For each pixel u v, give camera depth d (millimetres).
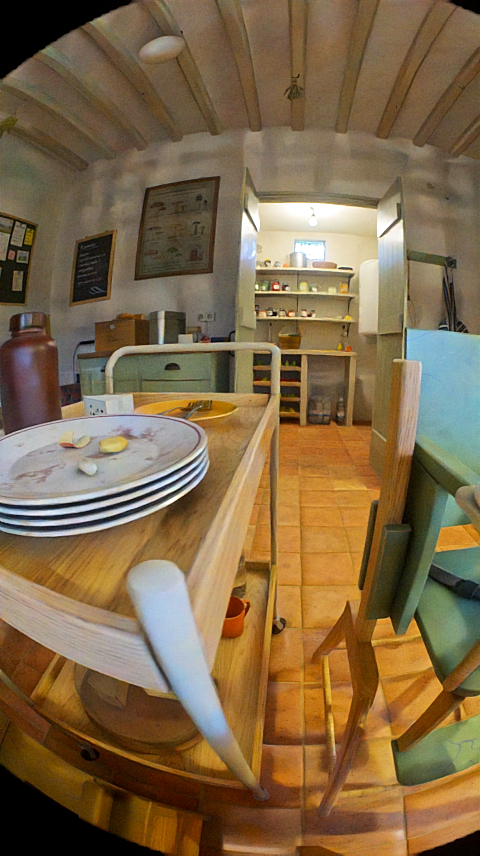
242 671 453
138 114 1256
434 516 276
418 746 244
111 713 276
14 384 274
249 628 570
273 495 717
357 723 297
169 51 477
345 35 554
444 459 271
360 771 345
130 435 327
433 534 281
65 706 250
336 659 748
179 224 1955
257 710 347
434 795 188
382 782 293
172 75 884
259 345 689
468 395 430
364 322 3314
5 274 1421
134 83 806
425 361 416
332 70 972
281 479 2114
